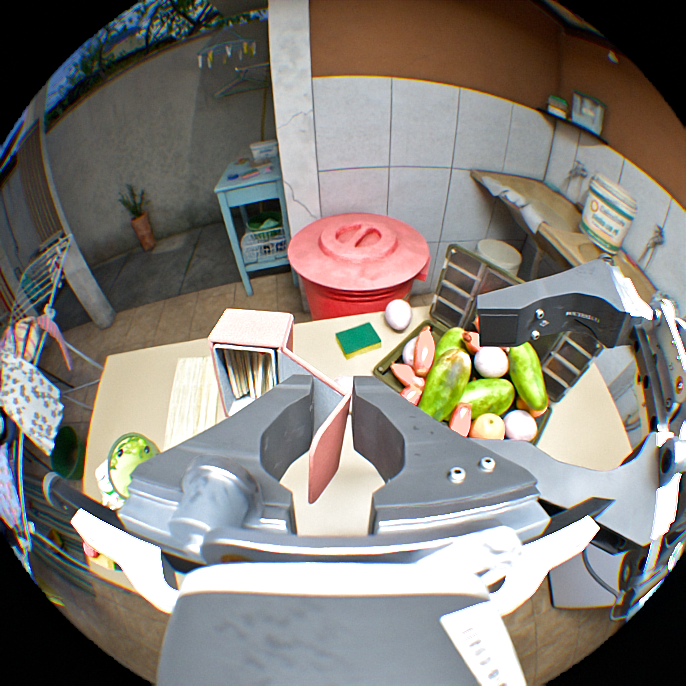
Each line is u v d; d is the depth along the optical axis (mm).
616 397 1000
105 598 507
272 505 52
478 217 1438
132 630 416
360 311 1096
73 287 1361
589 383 534
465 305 569
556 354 450
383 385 118
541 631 480
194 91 1486
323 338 640
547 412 486
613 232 721
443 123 995
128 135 1535
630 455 59
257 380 171
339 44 659
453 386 439
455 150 1110
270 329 153
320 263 1037
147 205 2196
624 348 585
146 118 1493
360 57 722
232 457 67
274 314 166
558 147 1014
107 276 2216
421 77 812
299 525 399
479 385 470
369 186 1220
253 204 2573
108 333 1709
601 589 327
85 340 1672
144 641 389
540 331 123
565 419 486
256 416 89
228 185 1277
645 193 562
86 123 1130
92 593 473
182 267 2146
